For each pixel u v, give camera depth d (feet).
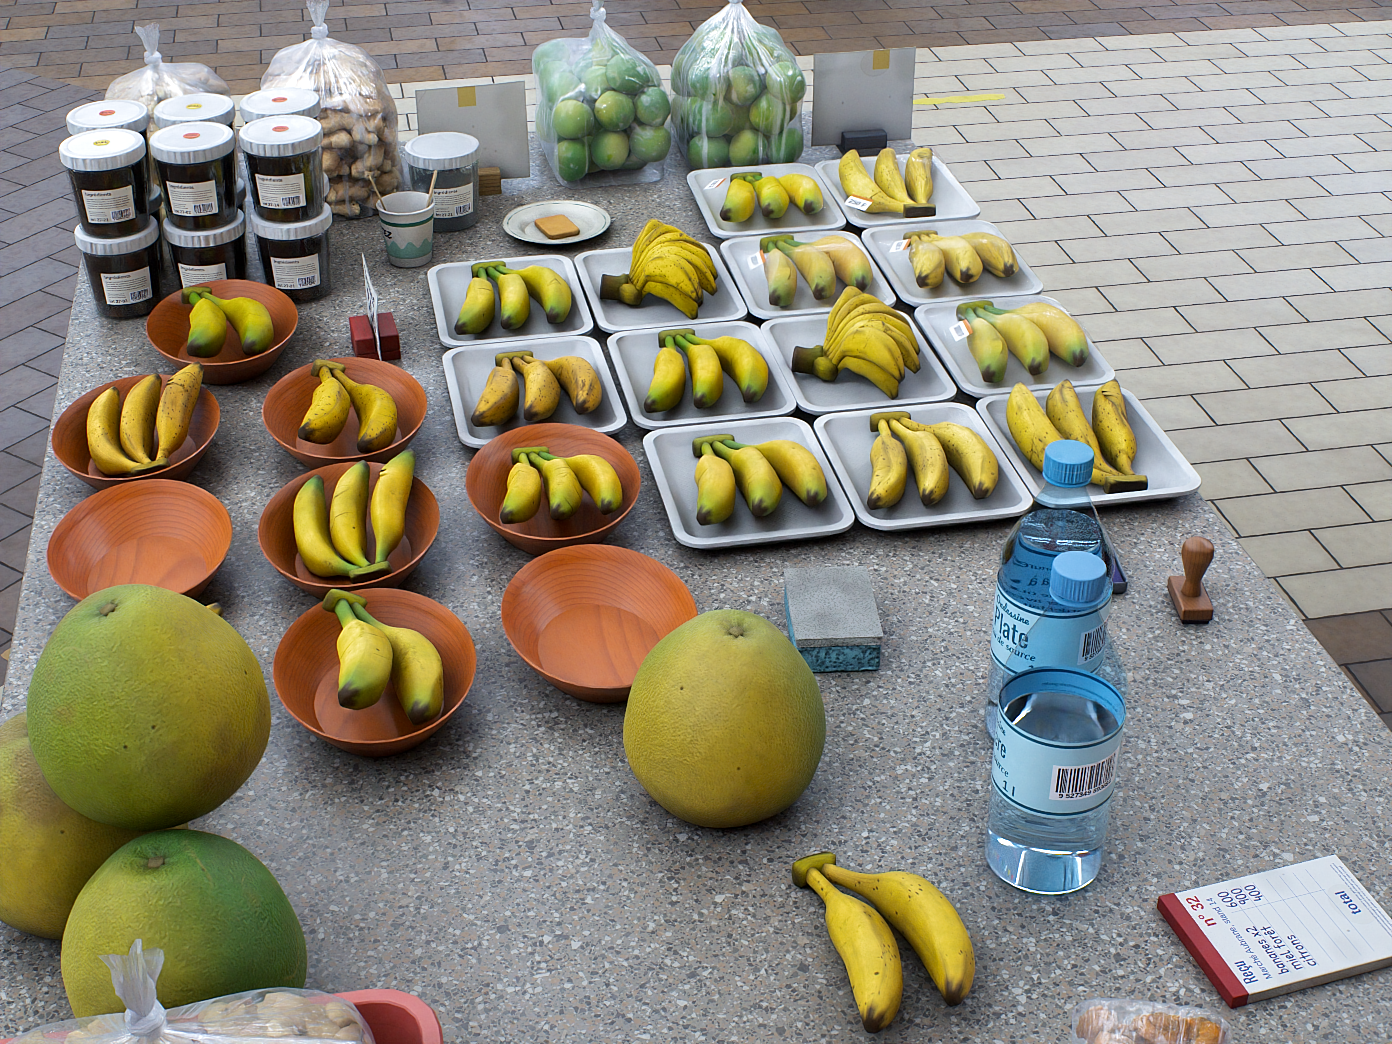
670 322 6.363
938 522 5.311
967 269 6.526
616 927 4.052
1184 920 4.016
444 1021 3.825
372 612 4.895
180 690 3.544
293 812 4.365
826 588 4.942
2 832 3.823
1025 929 4.044
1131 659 4.865
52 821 3.810
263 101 6.635
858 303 6.129
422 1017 3.451
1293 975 3.881
